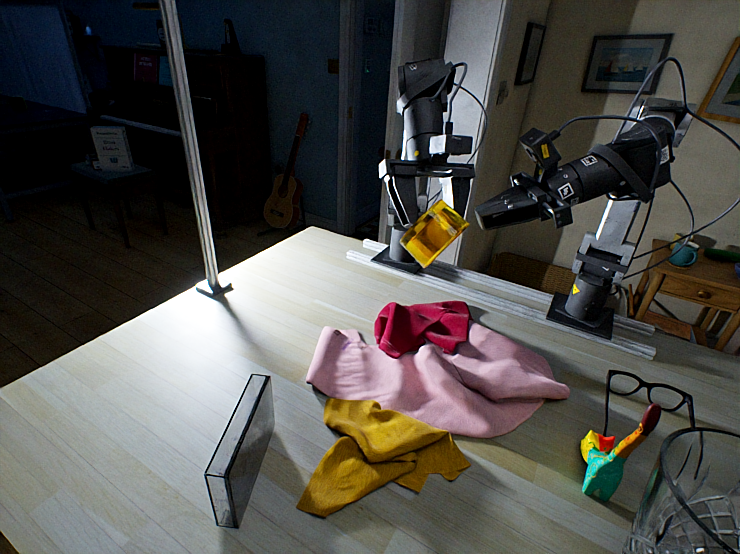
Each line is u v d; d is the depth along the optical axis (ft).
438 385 2.278
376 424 2.091
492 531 1.679
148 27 11.235
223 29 9.907
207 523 1.653
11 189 12.487
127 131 10.428
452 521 1.707
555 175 1.734
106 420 2.059
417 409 2.199
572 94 6.692
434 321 2.764
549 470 1.935
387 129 5.645
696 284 5.753
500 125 6.027
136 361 2.431
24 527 1.606
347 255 3.687
